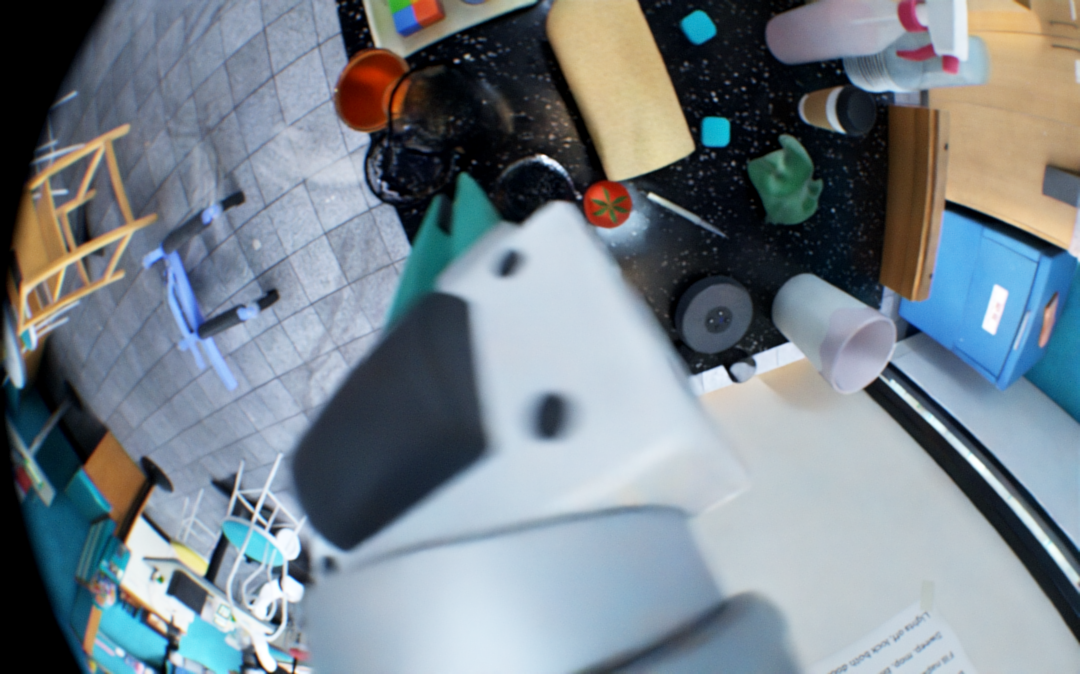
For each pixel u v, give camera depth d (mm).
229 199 628
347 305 1068
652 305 537
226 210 640
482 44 296
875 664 280
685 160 435
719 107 405
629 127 313
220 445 1099
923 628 291
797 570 407
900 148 461
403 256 1058
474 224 95
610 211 407
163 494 1025
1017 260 991
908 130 429
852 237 565
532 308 51
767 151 452
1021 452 1144
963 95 913
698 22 332
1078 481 888
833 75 404
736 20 342
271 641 1858
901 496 444
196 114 452
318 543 52
